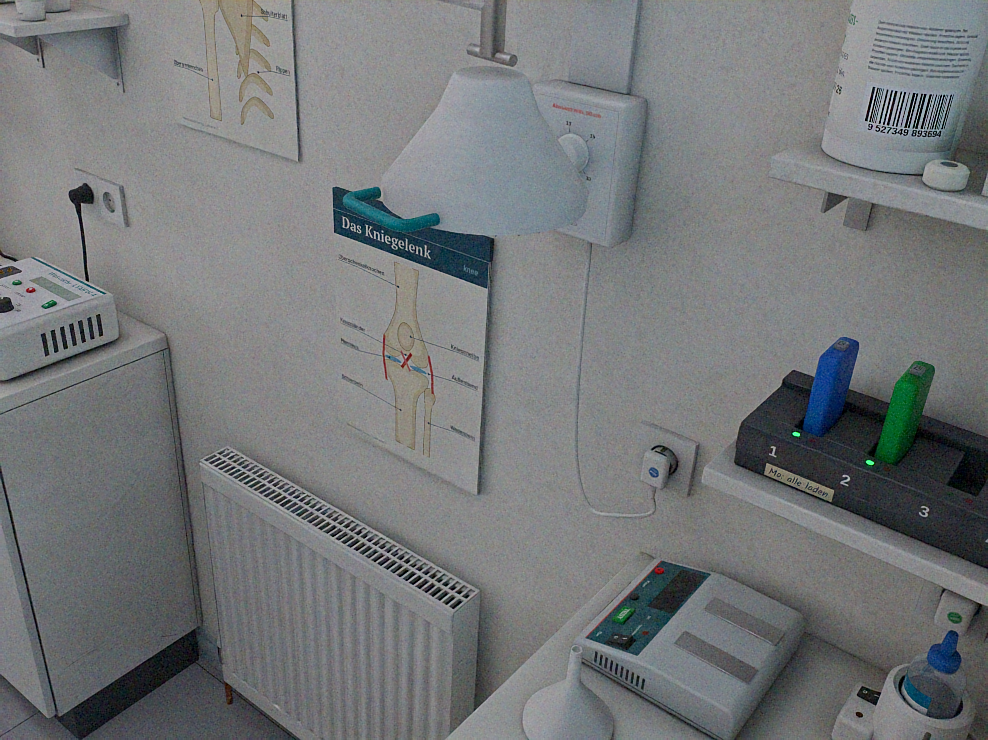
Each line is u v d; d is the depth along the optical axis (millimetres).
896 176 813
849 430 965
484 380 1396
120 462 1916
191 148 1644
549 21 1131
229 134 1558
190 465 2040
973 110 891
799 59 971
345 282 1502
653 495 1250
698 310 1146
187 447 2021
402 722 1693
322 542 1643
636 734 1058
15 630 1919
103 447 1871
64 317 1744
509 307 1329
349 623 1684
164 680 2227
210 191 1655
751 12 984
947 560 875
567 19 1116
